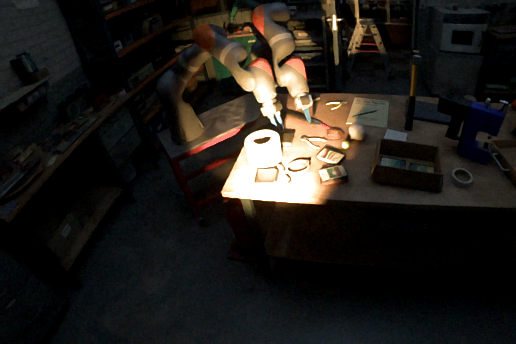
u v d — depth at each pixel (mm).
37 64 1839
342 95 1656
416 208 963
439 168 970
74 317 1606
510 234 1308
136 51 3067
